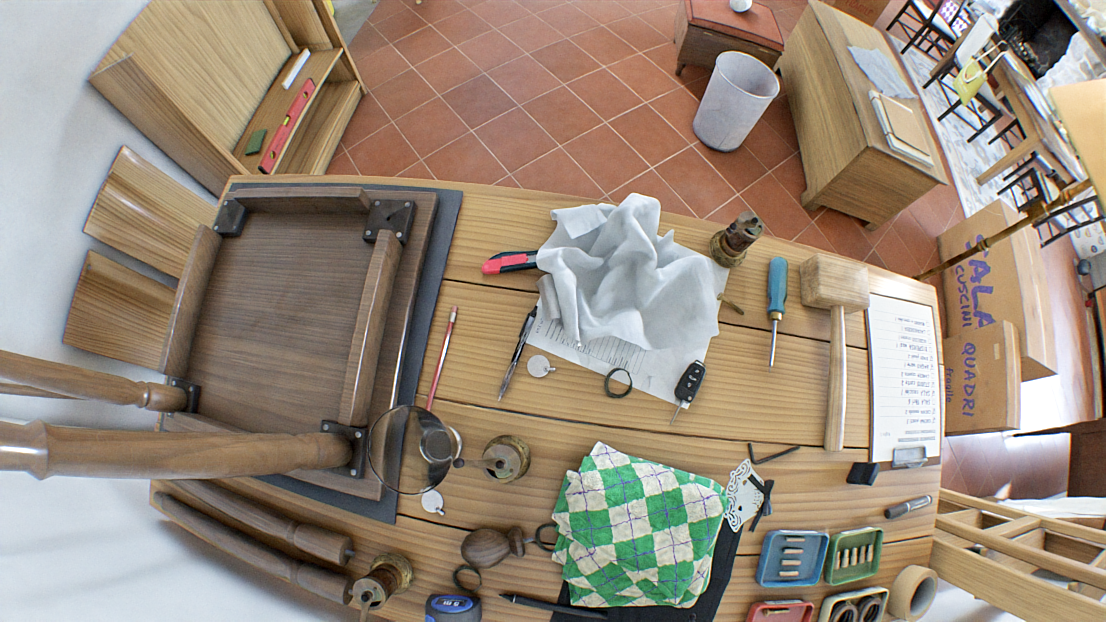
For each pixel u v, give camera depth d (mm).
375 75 1697
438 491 504
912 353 553
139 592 275
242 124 1219
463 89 1659
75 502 348
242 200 529
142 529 424
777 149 1612
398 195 578
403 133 1592
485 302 568
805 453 517
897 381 540
